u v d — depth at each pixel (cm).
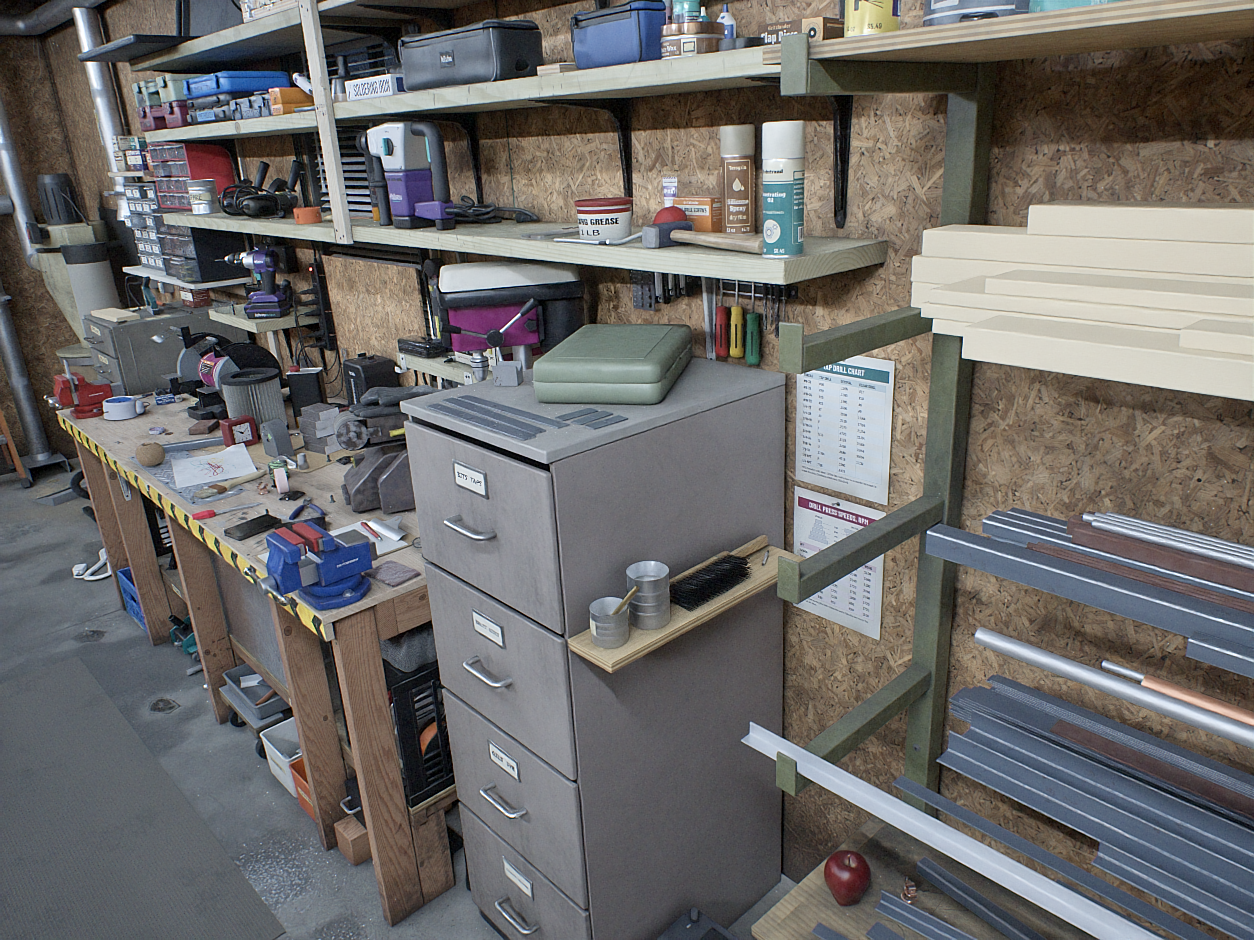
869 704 156.3
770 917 157.8
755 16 163.6
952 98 134.0
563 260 177.4
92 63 424.5
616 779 170.0
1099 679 99.6
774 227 139.0
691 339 189.3
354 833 232.5
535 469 144.3
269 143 329.6
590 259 171.4
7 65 502.8
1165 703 95.0
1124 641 144.4
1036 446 146.4
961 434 151.0
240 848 241.7
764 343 182.7
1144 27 86.4
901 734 183.9
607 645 149.0
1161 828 121.1
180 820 252.6
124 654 339.6
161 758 279.6
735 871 206.5
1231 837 119.4
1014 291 111.1
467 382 231.0
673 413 158.3
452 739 197.0
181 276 381.9
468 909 218.8
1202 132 118.3
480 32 180.7
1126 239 113.1
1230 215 104.2
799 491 185.9
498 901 195.7
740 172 168.2
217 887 228.9
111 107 432.8
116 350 356.0
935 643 162.8
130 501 327.2
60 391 327.9
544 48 207.2
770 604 192.3
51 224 486.5
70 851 243.3
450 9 227.6
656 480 159.3
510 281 201.3
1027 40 94.5
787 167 135.5
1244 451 124.7
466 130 233.5
